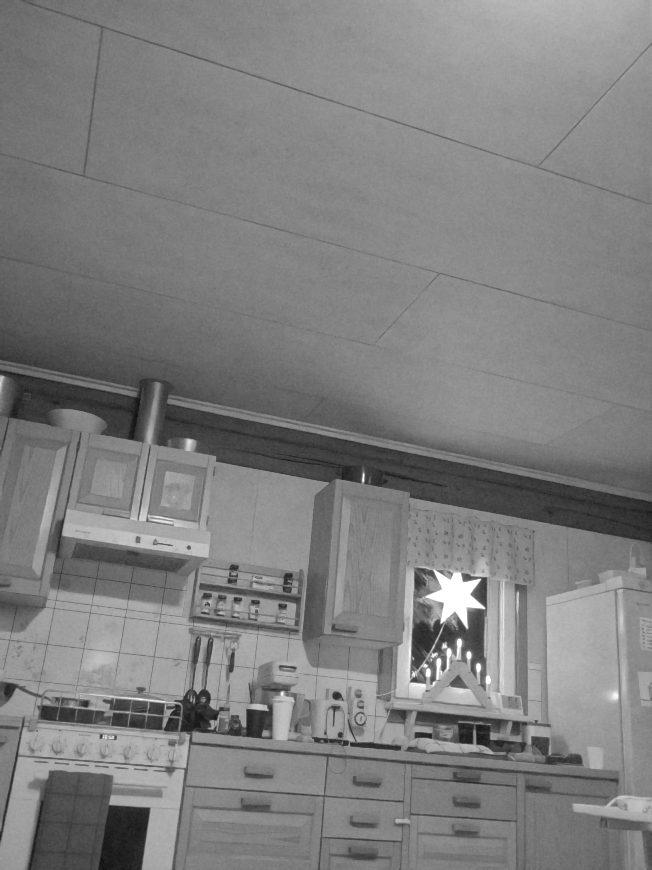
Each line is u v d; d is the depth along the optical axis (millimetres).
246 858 3061
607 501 4857
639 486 4841
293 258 2910
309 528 4179
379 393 3915
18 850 2828
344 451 4396
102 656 3663
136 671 3690
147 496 3632
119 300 3287
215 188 2581
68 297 3299
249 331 3442
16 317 3492
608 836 3571
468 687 4117
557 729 4158
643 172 2359
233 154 2427
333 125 2283
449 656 4120
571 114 2175
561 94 2114
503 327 3242
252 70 2122
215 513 4041
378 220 2667
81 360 3839
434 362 3570
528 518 4640
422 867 3260
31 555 3396
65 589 3701
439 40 1988
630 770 3616
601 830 3561
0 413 3599
